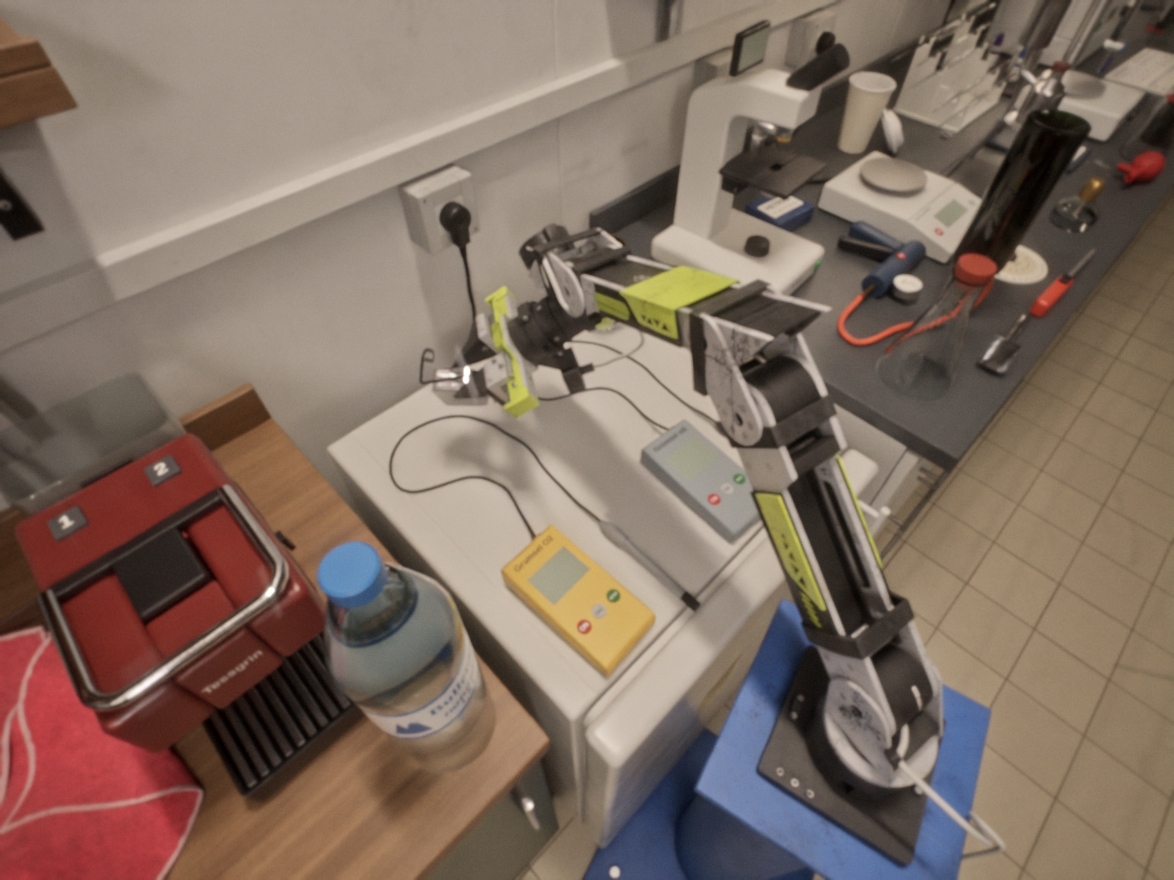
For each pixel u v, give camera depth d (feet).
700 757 4.515
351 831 1.710
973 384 2.921
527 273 3.432
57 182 1.771
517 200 3.074
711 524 2.578
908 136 4.549
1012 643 5.112
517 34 2.559
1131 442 6.494
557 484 2.729
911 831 1.787
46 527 1.517
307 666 1.875
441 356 3.311
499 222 3.071
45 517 1.535
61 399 2.097
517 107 2.675
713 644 2.297
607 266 1.988
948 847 1.803
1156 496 6.058
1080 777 4.483
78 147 1.761
